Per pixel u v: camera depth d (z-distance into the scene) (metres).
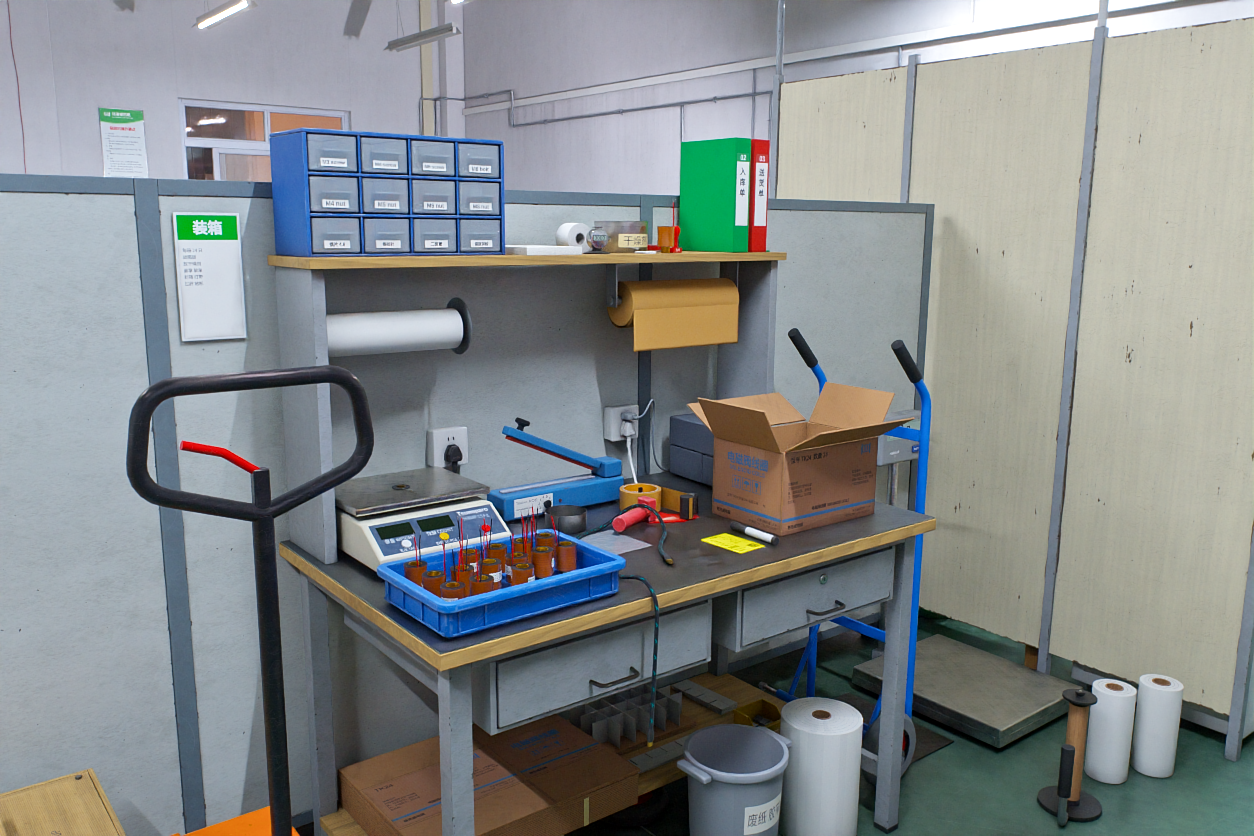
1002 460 3.250
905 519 2.290
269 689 1.540
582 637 1.765
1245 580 2.717
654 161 8.724
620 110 8.931
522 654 1.693
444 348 2.119
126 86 9.205
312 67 10.195
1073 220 2.981
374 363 2.186
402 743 2.373
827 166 3.678
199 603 2.034
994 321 3.219
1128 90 2.817
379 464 2.229
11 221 1.739
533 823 2.063
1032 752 2.825
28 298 1.772
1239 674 2.747
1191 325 2.754
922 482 2.610
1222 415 2.717
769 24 7.534
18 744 1.870
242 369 2.016
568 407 2.519
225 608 2.068
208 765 2.096
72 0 8.848
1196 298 2.737
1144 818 2.512
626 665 1.829
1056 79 2.975
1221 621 2.776
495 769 2.216
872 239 3.130
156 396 1.376
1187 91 2.698
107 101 9.130
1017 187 3.108
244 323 1.997
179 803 2.071
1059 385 3.071
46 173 8.788
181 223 1.898
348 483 2.086
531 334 2.420
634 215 2.554
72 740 1.927
